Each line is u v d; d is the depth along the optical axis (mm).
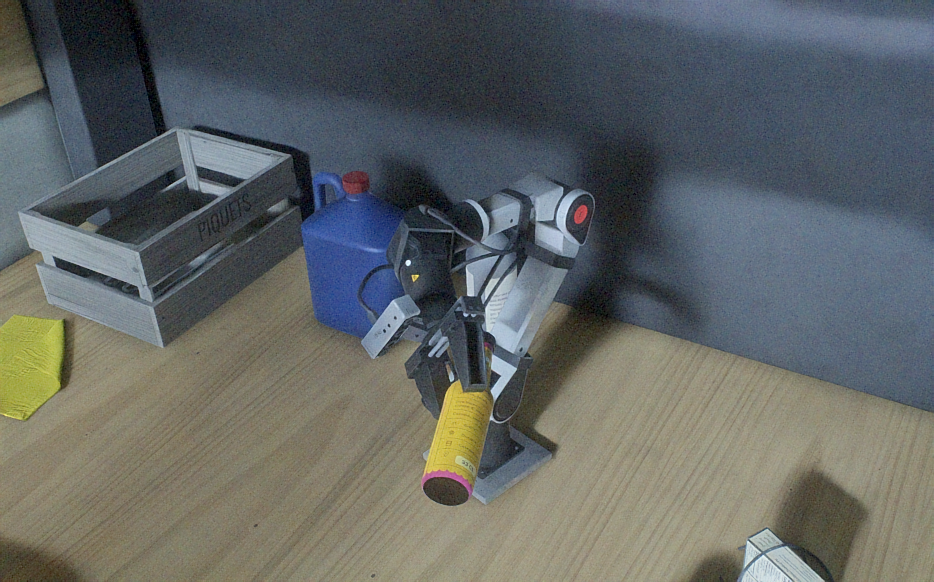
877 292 1536
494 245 1672
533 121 1700
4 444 1611
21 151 2014
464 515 1450
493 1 1622
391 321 1124
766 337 1680
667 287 1732
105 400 1692
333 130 1949
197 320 1862
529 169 1755
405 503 1474
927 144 1385
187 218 1779
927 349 1541
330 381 1711
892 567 1346
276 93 1977
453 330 1130
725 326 1711
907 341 1552
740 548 1377
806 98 1440
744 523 1418
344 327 1806
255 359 1769
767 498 1455
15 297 1958
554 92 1650
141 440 1607
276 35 1900
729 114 1512
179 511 1477
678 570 1355
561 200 1366
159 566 1394
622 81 1576
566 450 1552
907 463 1502
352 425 1618
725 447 1545
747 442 1552
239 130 2087
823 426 1575
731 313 1692
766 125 1491
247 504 1484
